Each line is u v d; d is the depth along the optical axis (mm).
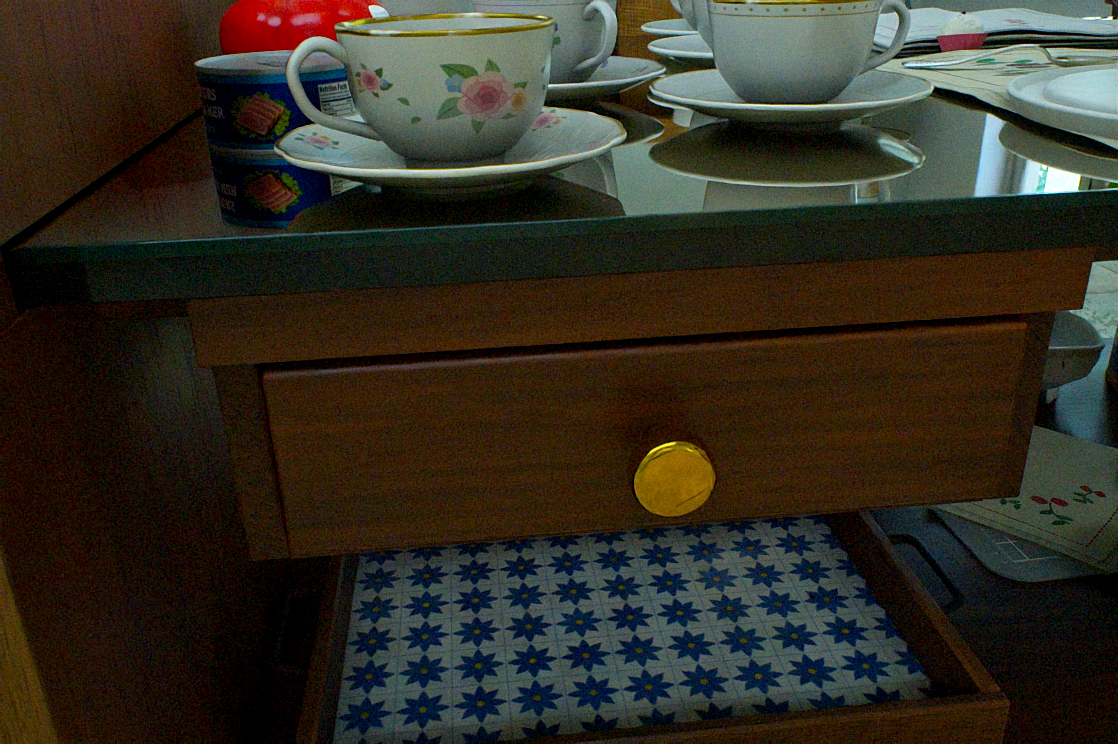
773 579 756
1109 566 764
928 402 405
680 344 384
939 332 393
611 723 622
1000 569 771
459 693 650
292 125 472
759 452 406
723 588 747
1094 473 892
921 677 654
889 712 570
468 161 399
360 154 426
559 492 403
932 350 395
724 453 404
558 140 437
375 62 368
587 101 595
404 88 369
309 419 376
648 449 364
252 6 572
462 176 349
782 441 405
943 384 402
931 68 692
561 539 812
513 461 394
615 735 557
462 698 646
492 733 617
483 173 351
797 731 566
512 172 354
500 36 364
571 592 747
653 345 384
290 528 395
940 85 604
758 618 713
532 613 725
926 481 421
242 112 469
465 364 375
